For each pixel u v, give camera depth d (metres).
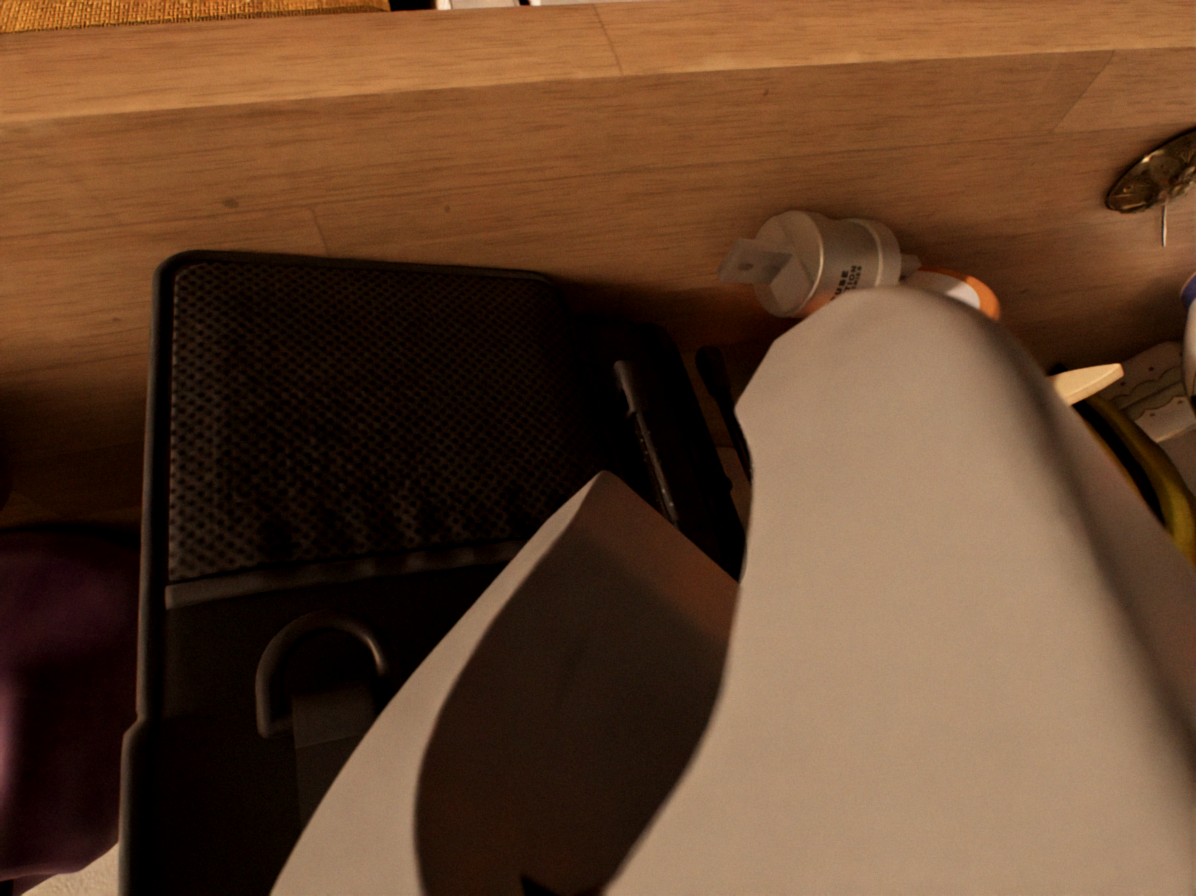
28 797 0.200
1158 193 0.204
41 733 0.209
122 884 0.087
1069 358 0.345
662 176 0.159
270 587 0.109
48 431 0.183
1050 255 0.241
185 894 0.090
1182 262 0.275
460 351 0.149
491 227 0.159
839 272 0.171
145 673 0.101
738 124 0.150
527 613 0.075
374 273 0.153
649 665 0.083
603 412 0.161
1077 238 0.235
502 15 0.136
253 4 0.163
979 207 0.203
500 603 0.075
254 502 0.115
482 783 0.058
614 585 0.085
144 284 0.147
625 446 0.169
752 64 0.139
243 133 0.122
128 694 0.240
